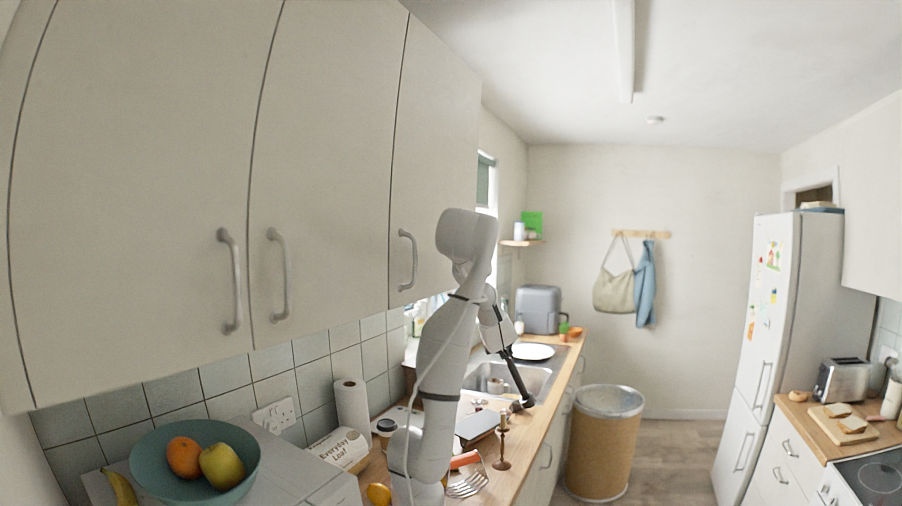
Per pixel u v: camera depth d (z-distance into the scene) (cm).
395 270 82.5
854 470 62.5
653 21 105.1
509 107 216.0
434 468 55.5
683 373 281.1
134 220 26.5
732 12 88.1
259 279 46.5
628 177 292.5
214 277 38.6
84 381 17.6
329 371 100.3
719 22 96.1
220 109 37.1
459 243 64.6
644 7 97.4
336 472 51.8
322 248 59.9
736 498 135.7
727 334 269.9
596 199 300.7
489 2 102.6
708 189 273.3
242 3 35.7
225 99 37.6
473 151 122.3
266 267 47.9
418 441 57.6
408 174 85.8
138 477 24.8
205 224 37.1
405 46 78.5
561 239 309.9
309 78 52.5
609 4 98.9
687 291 280.3
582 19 110.4
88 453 24.6
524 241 253.7
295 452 54.6
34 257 12.8
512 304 289.3
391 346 133.5
